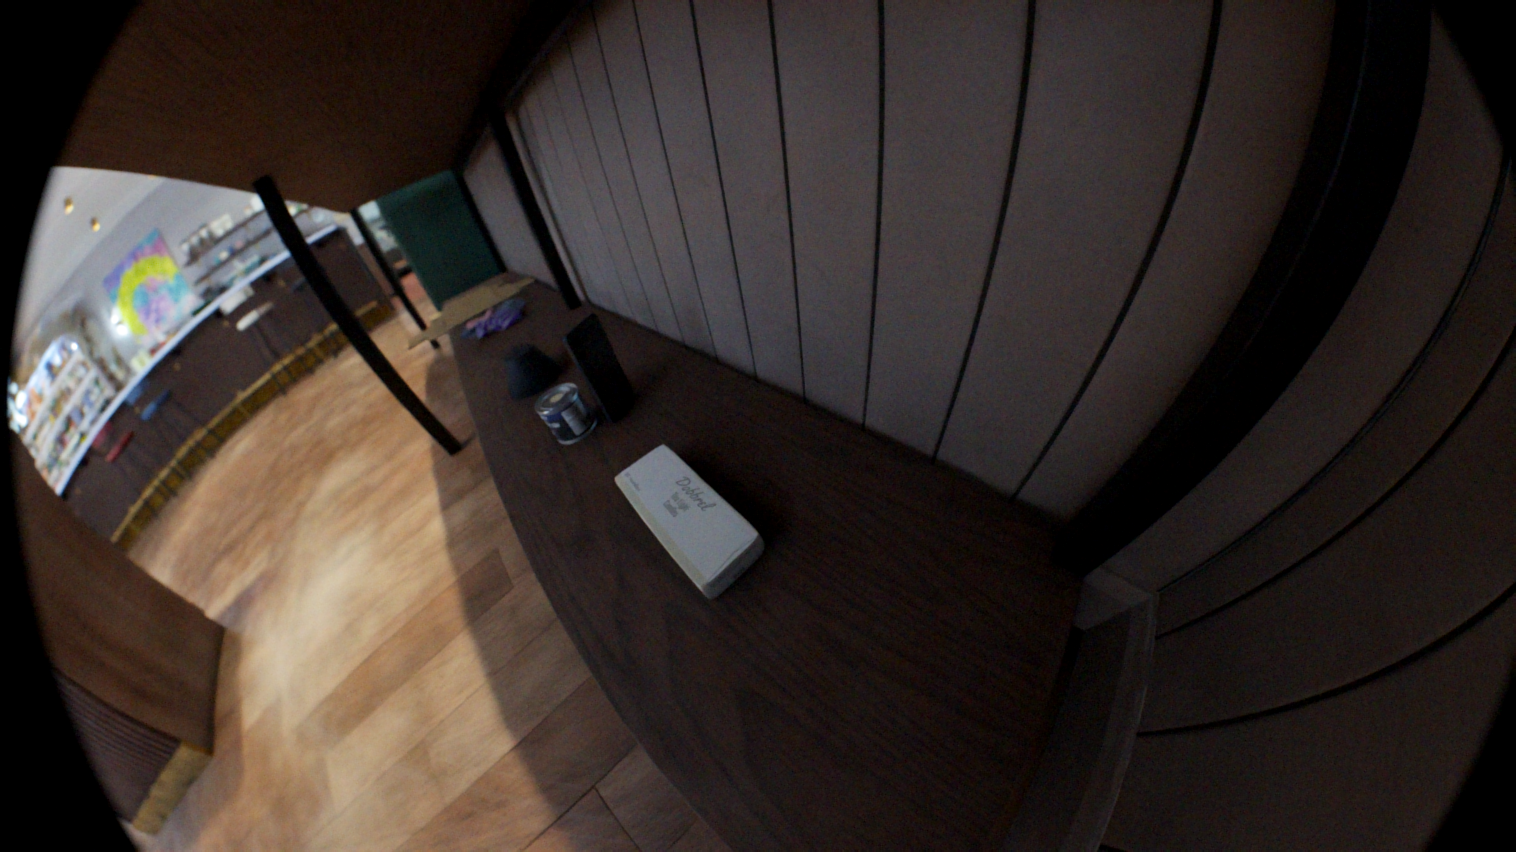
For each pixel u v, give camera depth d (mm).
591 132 481
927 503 371
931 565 318
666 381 598
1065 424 287
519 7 272
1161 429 187
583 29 337
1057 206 196
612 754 343
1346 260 55
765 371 579
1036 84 155
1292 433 138
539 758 330
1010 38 145
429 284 1455
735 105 305
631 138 432
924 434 423
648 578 335
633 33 303
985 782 181
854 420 500
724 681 260
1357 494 87
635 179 490
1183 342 180
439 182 1275
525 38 331
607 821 281
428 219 1315
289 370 1897
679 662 273
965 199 236
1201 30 72
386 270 1139
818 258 369
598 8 299
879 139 249
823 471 420
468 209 1455
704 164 383
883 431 472
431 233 1358
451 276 1534
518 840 246
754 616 301
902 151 243
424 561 561
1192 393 158
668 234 522
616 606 314
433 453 827
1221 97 88
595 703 391
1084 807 182
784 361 527
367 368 1526
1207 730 132
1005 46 151
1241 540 205
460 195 1389
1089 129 152
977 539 331
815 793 194
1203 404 144
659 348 691
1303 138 63
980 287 273
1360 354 81
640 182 484
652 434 499
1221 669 153
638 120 399
